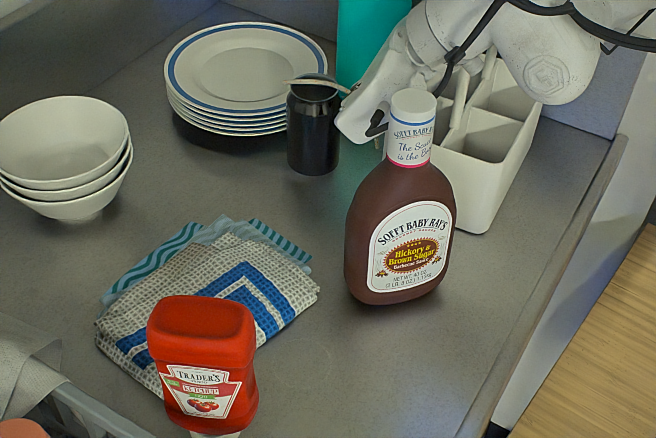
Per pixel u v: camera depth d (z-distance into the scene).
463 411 0.708
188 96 0.957
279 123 0.961
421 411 0.706
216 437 0.656
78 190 0.790
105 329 0.726
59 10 0.938
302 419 0.697
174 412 0.637
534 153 0.977
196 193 0.906
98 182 0.799
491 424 1.603
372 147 0.976
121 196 0.898
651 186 1.048
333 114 0.865
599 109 0.980
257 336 0.741
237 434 0.676
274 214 0.884
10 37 0.889
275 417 0.697
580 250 1.187
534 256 0.850
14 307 0.778
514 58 0.676
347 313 0.785
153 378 0.699
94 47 1.017
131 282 0.794
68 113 0.877
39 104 0.864
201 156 0.954
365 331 0.769
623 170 1.056
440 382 0.729
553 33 0.648
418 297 0.803
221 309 0.579
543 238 0.870
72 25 0.967
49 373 0.606
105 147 0.876
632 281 0.984
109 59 1.052
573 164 0.964
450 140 0.834
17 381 0.609
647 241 1.036
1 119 0.926
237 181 0.923
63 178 0.847
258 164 0.946
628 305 0.955
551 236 0.872
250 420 0.643
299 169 0.919
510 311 0.793
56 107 0.872
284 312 0.763
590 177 0.947
